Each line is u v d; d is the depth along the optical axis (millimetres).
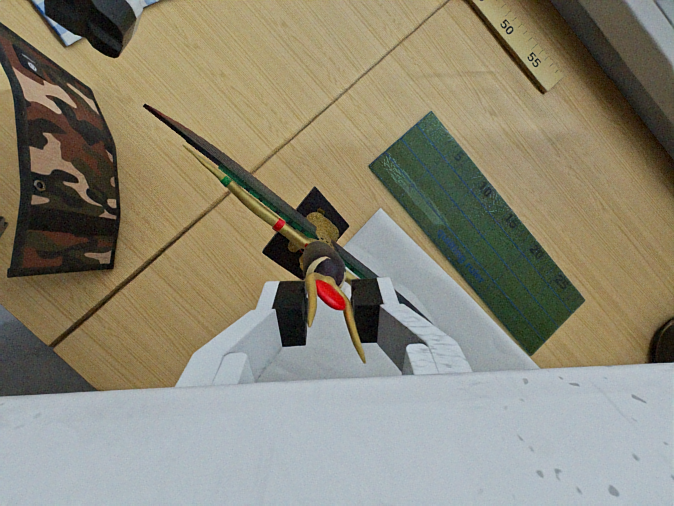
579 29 325
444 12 302
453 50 303
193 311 269
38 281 253
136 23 87
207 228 271
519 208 313
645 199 333
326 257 96
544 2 317
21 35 252
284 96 280
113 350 260
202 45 271
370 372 290
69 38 253
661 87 297
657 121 332
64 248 207
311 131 284
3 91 250
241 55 275
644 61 293
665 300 337
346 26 289
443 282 300
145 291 264
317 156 284
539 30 316
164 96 266
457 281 303
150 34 265
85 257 227
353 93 289
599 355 325
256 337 75
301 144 282
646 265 333
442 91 302
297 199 282
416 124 294
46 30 254
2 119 249
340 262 98
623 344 329
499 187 310
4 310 355
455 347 66
